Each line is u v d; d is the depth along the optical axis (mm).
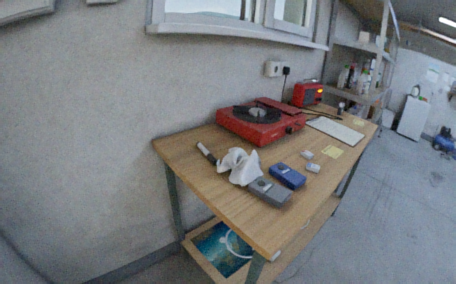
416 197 1680
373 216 1485
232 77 910
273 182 579
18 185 362
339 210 1572
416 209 1508
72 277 582
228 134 829
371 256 1109
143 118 677
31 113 366
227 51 828
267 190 514
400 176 2063
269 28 980
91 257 658
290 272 1054
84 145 538
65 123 466
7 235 313
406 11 2433
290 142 816
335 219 1477
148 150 740
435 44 2649
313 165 646
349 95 1450
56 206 495
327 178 612
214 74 831
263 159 686
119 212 724
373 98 1463
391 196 1724
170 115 757
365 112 1381
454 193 1662
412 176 2063
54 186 479
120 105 594
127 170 698
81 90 476
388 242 1201
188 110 810
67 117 466
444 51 2531
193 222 1119
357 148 821
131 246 828
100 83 515
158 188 842
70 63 419
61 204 511
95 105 528
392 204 1611
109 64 514
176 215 890
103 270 727
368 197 1723
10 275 216
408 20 2877
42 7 246
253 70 989
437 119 3045
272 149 752
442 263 852
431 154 2711
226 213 457
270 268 891
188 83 759
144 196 799
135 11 498
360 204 1636
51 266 486
